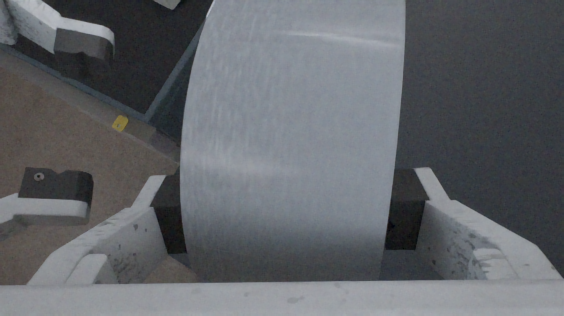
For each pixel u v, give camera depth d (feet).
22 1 0.397
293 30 0.276
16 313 0.183
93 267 0.240
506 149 1.130
